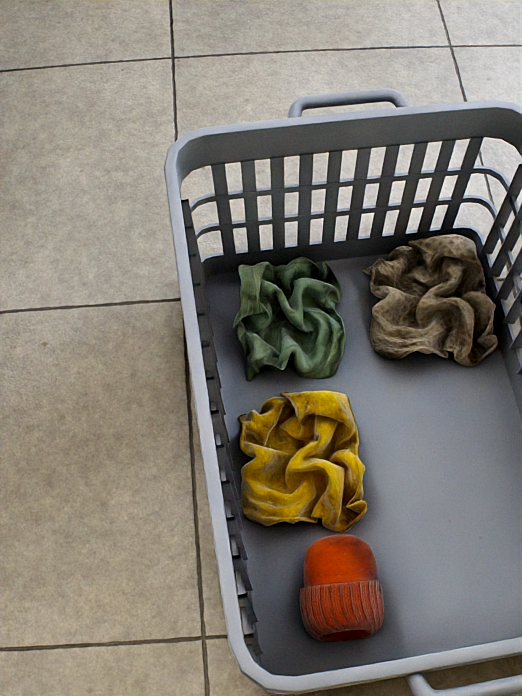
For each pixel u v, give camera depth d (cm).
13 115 103.5
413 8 112.4
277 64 107.5
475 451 85.5
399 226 91.6
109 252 95.3
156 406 87.7
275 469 83.8
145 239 96.1
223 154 79.5
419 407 87.4
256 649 70.3
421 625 78.3
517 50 109.6
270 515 80.9
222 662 77.2
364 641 77.6
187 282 70.5
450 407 87.5
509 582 80.0
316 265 91.4
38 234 96.2
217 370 81.9
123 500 83.5
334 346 88.2
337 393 83.2
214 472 63.7
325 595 74.3
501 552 81.3
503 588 79.8
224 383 88.2
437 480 84.2
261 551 81.0
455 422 86.8
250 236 89.4
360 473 81.4
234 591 60.1
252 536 81.6
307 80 106.4
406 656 77.1
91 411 87.3
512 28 111.3
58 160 100.6
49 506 83.1
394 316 90.5
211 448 64.5
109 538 81.9
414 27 110.9
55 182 99.2
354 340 90.5
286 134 78.5
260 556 80.8
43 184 99.1
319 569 75.7
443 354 89.5
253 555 80.8
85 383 88.6
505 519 82.6
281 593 79.4
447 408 87.4
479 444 85.9
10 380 88.6
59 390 88.2
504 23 111.7
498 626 78.3
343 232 96.9
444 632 78.0
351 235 91.7
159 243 95.9
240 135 77.7
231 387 88.0
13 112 103.7
